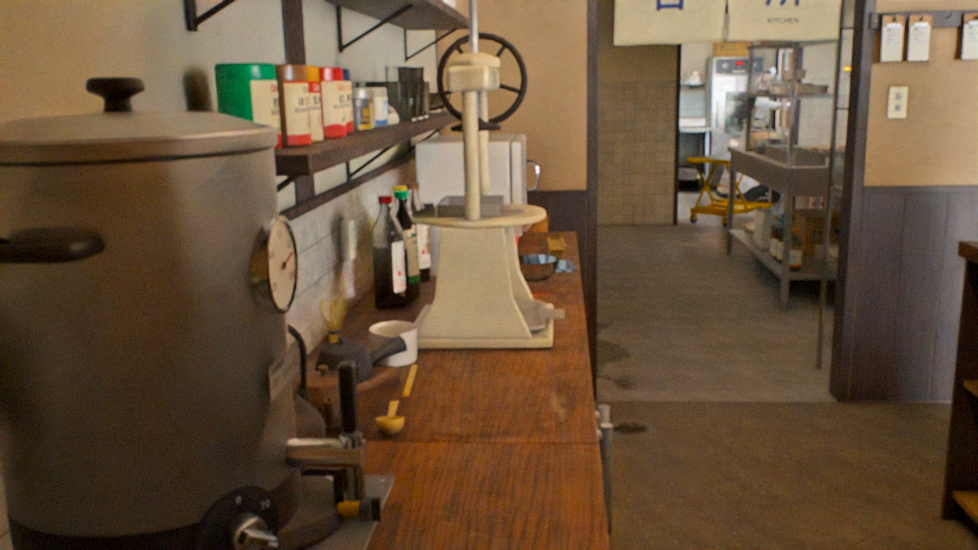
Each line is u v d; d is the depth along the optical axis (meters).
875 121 3.438
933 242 3.522
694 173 10.746
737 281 5.959
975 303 2.539
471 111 1.596
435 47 3.497
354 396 0.645
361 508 0.999
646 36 3.487
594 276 3.658
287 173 1.105
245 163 0.586
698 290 5.728
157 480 0.573
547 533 0.989
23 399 0.562
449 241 1.643
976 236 3.504
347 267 1.992
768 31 3.448
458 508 1.052
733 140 10.545
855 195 3.503
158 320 0.554
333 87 1.424
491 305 1.665
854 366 3.659
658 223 8.356
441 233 1.641
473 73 1.573
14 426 0.573
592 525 1.004
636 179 8.279
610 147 8.231
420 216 1.721
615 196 8.330
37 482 0.574
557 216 3.613
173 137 0.538
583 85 3.492
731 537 2.624
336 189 1.870
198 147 0.549
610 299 5.544
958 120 3.414
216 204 0.567
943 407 3.612
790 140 4.977
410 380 1.509
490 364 1.593
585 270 3.655
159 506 0.577
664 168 8.236
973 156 3.440
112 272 0.538
